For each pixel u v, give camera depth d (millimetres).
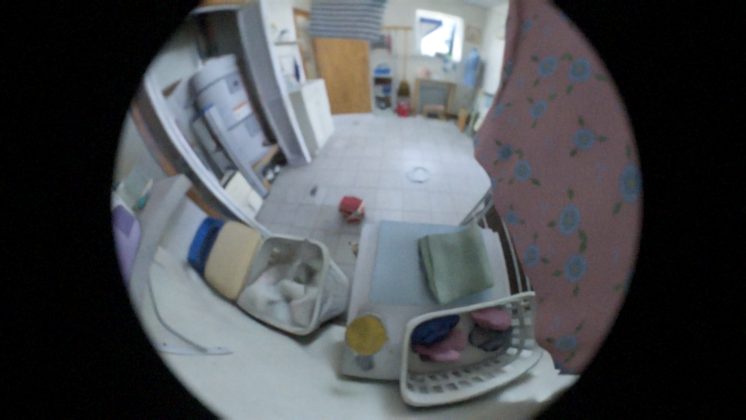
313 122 1521
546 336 58
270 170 1523
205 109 519
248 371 87
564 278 74
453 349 174
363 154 1811
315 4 435
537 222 128
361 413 76
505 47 106
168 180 68
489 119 209
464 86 2079
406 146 1900
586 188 54
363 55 1798
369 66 1965
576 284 54
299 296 428
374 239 371
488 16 782
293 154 1702
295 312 364
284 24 734
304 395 91
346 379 172
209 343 84
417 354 200
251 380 71
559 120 71
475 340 178
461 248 316
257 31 465
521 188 152
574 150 63
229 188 910
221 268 398
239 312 325
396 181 1498
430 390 110
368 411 82
